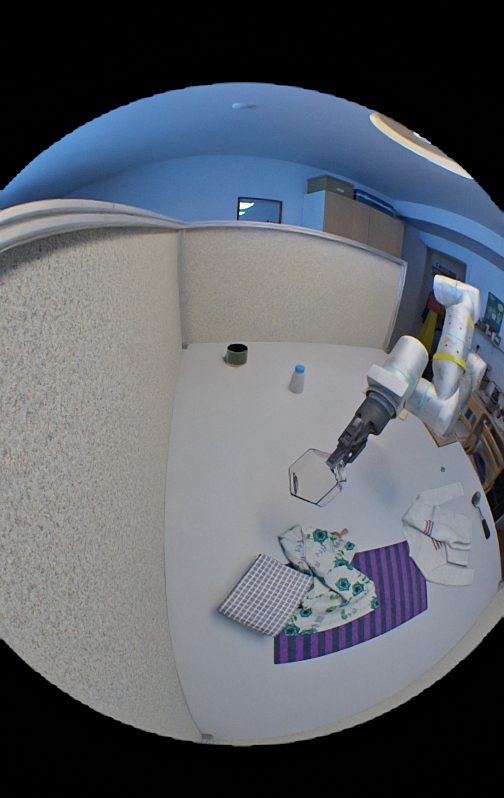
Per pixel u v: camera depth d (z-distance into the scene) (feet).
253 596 1.262
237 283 3.479
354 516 1.937
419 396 1.523
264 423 2.781
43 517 0.405
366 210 4.338
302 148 2.792
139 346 1.504
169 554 1.646
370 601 1.264
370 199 4.164
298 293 3.684
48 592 0.279
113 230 0.748
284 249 3.116
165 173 4.162
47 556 0.357
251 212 5.884
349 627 1.114
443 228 3.286
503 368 3.611
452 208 1.834
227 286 3.495
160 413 2.181
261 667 0.906
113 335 1.028
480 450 5.003
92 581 0.539
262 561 1.440
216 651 1.026
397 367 1.427
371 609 1.199
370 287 3.599
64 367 0.602
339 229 4.980
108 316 0.937
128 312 1.219
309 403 3.075
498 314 3.163
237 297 3.649
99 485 0.820
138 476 1.369
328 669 0.800
